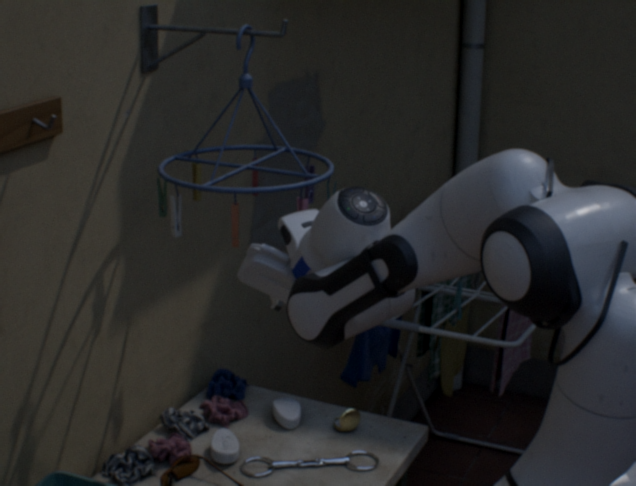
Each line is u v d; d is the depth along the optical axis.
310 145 2.411
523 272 0.904
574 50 3.318
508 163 1.011
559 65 3.356
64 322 1.614
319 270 1.353
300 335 1.265
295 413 1.925
